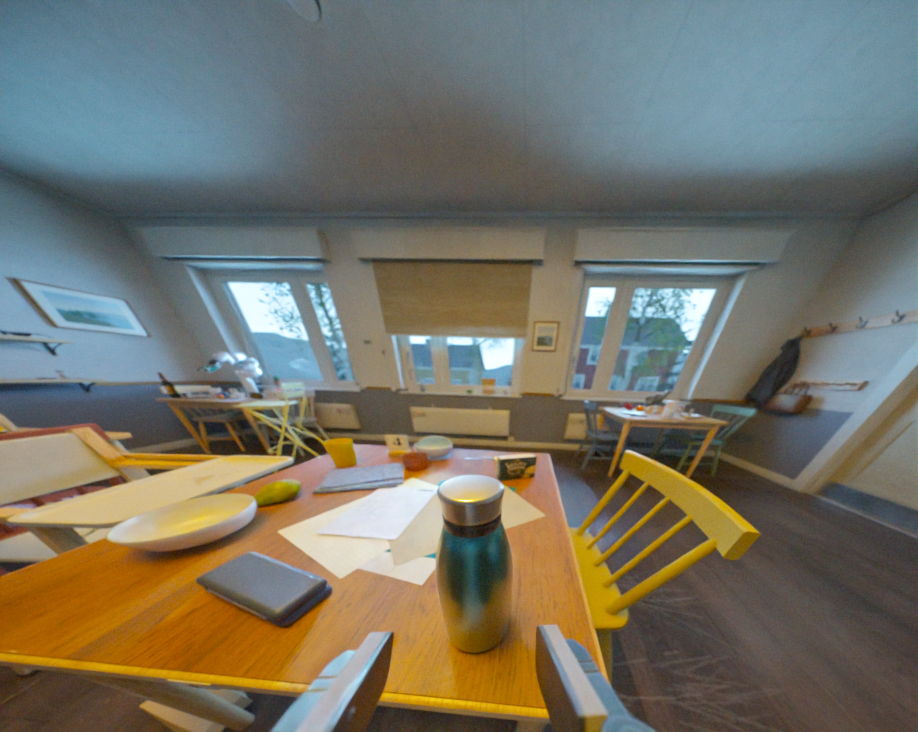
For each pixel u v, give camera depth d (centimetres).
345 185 169.0
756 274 202.3
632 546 129.5
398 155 144.4
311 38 94.9
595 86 107.2
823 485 195.1
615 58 97.7
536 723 31.9
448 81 107.2
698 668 75.0
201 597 29.8
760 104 112.0
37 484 62.4
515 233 191.3
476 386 285.0
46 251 182.4
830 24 86.6
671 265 199.7
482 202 181.0
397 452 81.1
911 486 152.0
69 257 191.5
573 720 5.2
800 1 81.7
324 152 144.1
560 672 6.2
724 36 90.5
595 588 59.8
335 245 211.5
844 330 183.7
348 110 120.5
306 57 100.7
